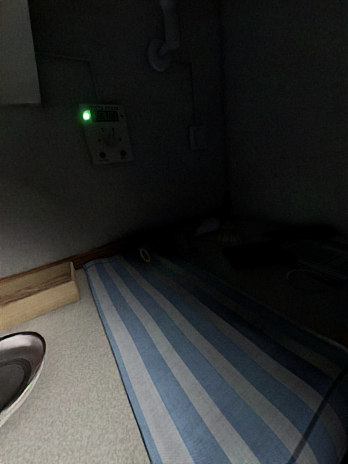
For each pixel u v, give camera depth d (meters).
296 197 0.599
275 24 0.523
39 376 0.255
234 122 0.711
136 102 0.556
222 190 0.817
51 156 0.473
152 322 0.313
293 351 0.234
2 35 0.223
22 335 0.299
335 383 0.195
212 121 0.716
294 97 0.532
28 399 0.229
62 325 0.340
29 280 0.448
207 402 0.198
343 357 0.216
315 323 0.271
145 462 0.165
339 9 0.418
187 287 0.389
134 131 0.569
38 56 0.424
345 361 0.212
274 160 0.625
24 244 0.480
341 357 0.216
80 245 0.552
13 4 0.188
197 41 0.619
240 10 0.588
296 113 0.538
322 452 0.161
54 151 0.474
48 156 0.470
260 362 0.228
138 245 0.635
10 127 0.423
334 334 0.252
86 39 0.464
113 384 0.231
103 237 0.583
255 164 0.686
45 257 0.510
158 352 0.260
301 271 0.385
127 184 0.590
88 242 0.562
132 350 0.269
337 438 0.171
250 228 0.662
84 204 0.536
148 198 0.638
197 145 0.690
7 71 0.291
